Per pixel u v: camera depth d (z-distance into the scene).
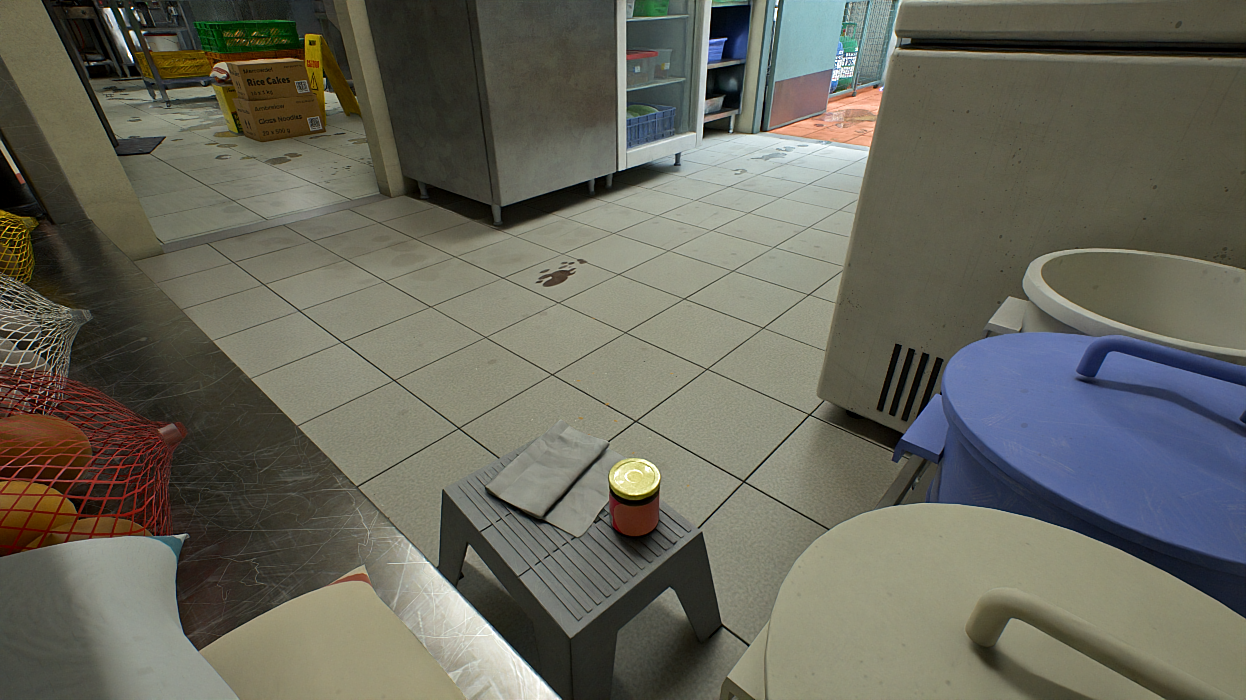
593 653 0.724
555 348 1.664
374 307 1.898
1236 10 0.719
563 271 2.126
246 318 1.844
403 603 0.320
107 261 0.739
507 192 2.397
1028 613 0.273
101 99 5.642
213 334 1.759
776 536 1.081
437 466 1.254
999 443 0.466
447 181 2.606
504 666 0.290
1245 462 0.424
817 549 0.380
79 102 1.999
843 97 5.375
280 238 2.446
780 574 1.012
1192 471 0.421
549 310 1.865
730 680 0.386
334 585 0.251
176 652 0.115
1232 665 0.309
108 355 0.546
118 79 6.929
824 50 4.343
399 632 0.222
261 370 1.586
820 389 1.340
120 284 0.680
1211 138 0.772
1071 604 0.328
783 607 0.345
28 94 1.910
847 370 1.271
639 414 1.398
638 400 1.446
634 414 1.398
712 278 2.057
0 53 1.841
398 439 1.332
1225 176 0.778
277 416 0.464
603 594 0.738
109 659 0.108
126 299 0.647
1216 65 0.746
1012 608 0.277
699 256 2.229
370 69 2.637
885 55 5.628
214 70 4.142
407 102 2.569
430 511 1.145
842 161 3.413
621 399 1.450
